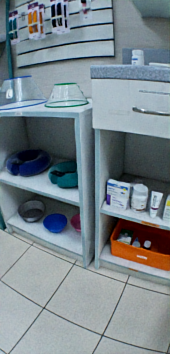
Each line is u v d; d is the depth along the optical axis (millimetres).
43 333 628
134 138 852
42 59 854
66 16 653
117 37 668
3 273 903
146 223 653
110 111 506
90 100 798
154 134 479
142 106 458
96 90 494
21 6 725
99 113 524
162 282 804
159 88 415
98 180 661
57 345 580
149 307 715
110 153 708
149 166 880
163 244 911
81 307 747
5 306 732
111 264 906
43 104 765
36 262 980
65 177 795
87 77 826
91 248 938
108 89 478
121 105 484
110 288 830
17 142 1084
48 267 952
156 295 765
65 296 800
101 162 637
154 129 472
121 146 836
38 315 708
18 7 734
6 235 1159
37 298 786
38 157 958
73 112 559
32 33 726
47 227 1064
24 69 950
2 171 988
